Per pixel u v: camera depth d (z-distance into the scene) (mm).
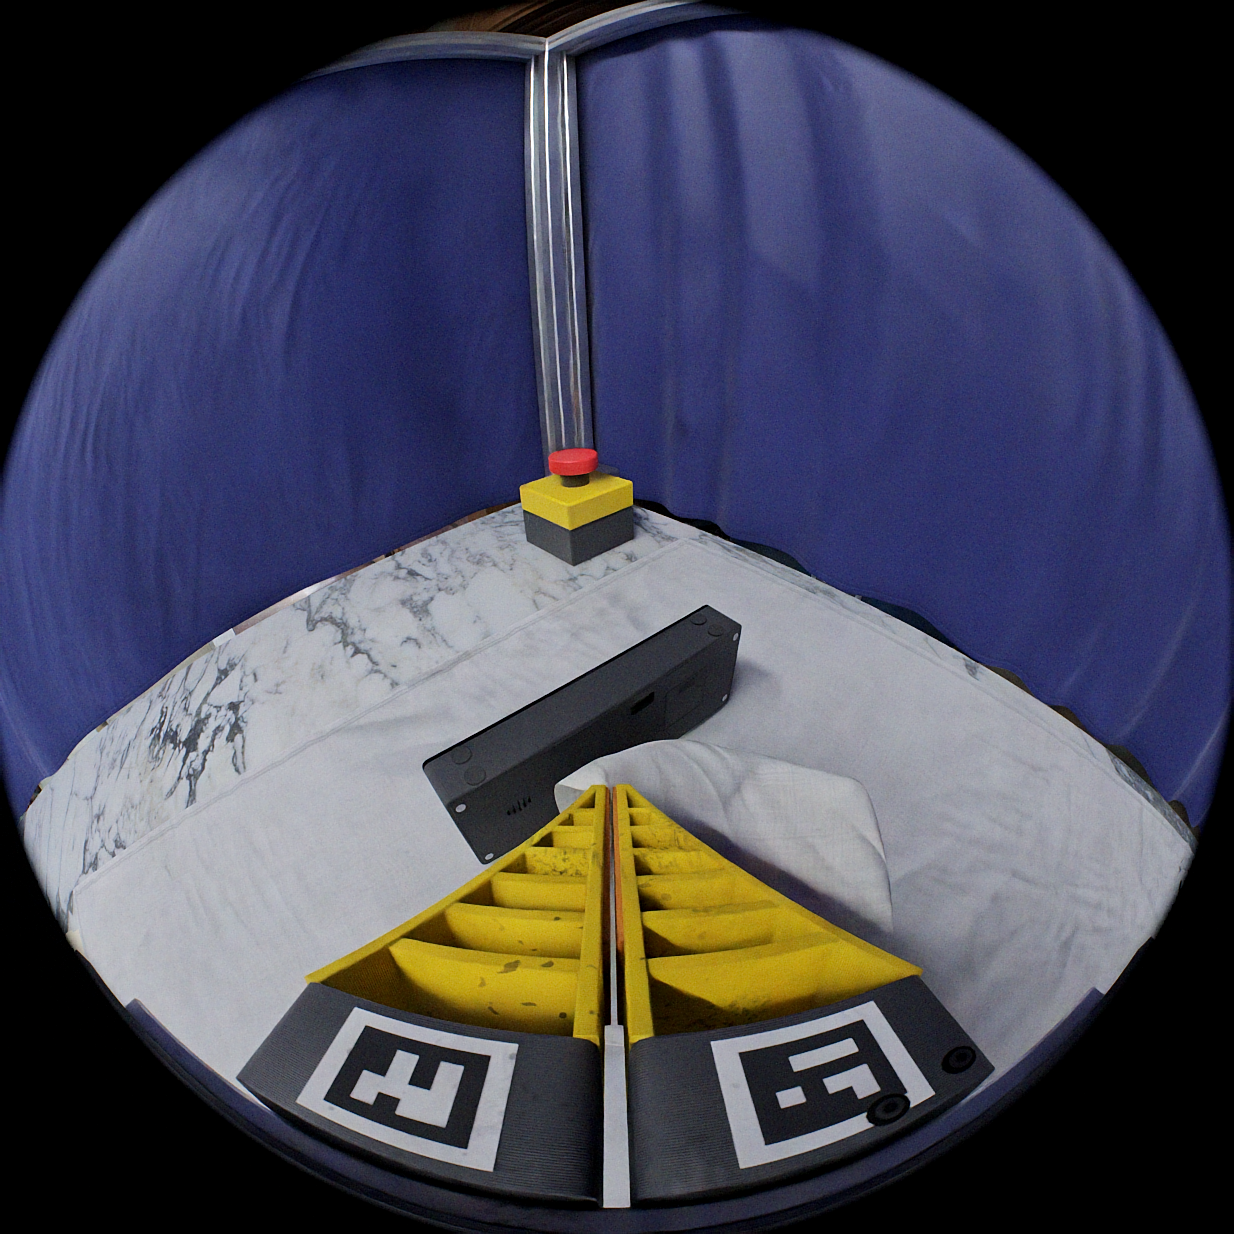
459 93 162
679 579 345
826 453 294
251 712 241
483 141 228
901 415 233
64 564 140
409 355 336
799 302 252
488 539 416
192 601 281
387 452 366
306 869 159
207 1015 69
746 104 141
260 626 322
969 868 141
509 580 355
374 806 193
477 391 403
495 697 253
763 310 271
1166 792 88
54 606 136
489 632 303
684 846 82
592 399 452
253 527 307
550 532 368
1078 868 108
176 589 264
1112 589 144
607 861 78
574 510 340
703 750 179
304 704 249
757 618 303
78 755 165
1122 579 136
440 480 422
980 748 195
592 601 326
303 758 213
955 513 244
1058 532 175
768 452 339
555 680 263
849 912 136
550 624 306
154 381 168
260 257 180
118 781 165
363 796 197
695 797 161
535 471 483
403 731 233
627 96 185
